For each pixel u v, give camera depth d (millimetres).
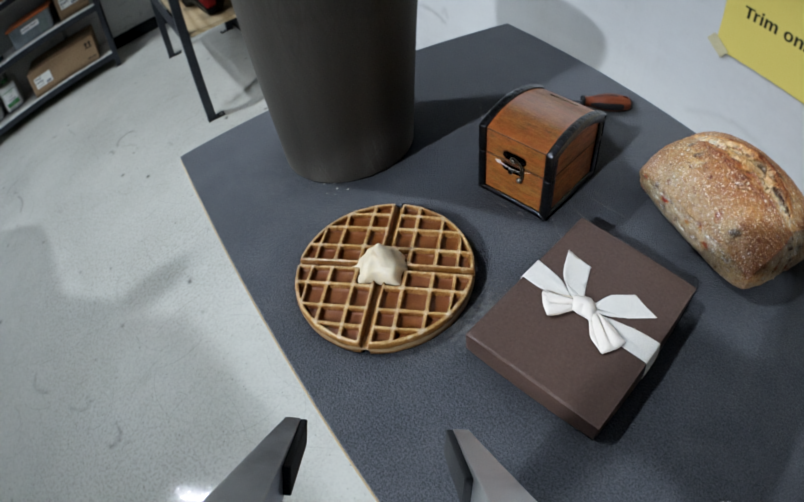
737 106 614
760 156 467
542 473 411
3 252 1647
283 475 107
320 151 539
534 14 828
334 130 509
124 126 2052
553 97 522
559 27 802
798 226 458
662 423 431
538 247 533
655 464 412
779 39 486
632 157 615
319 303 477
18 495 1104
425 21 1113
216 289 1476
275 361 1344
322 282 490
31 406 1260
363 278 486
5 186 1930
